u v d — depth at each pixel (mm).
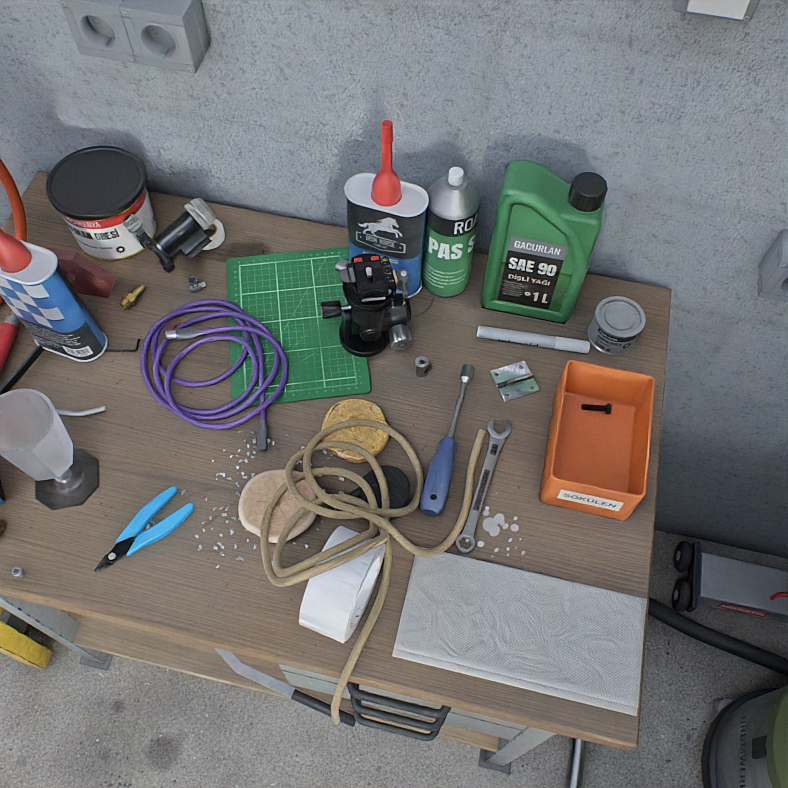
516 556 897
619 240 1046
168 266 1051
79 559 891
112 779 1543
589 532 912
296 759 1564
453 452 941
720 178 922
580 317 1062
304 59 914
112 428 973
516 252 955
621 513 899
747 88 817
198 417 974
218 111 1015
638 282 1108
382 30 858
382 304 934
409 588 873
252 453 958
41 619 1343
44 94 1062
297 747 1575
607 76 842
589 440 967
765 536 1706
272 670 1456
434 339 1042
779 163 886
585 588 873
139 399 993
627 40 802
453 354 1031
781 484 1498
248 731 1589
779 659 1636
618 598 868
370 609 866
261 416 972
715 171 915
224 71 957
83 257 1021
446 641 845
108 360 1021
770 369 1207
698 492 1604
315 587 777
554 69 850
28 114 1103
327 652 843
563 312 1029
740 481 1525
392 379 1011
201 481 939
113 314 1057
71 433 969
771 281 972
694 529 1759
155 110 1040
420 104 931
